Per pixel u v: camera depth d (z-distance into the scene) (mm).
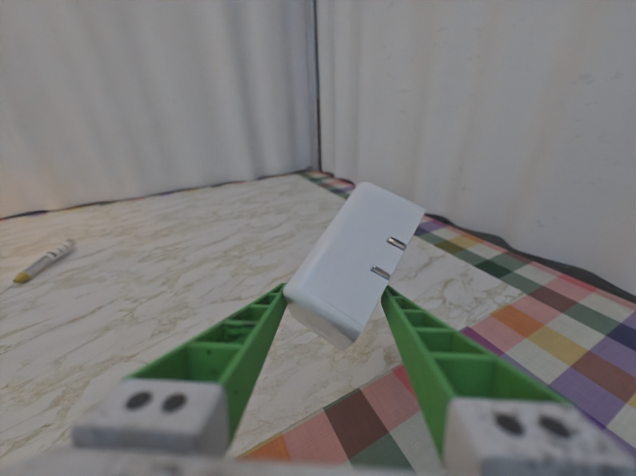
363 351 236
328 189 680
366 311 107
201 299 309
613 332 245
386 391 204
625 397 193
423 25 432
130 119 615
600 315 264
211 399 53
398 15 472
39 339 264
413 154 512
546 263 1852
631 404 188
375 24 510
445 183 472
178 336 260
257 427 184
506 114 356
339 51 627
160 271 366
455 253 379
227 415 59
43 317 292
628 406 187
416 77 470
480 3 354
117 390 55
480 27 362
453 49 390
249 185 741
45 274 370
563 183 318
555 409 50
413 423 183
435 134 449
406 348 85
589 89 277
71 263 395
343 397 201
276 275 346
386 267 116
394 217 129
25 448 178
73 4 500
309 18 668
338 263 117
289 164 847
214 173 755
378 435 177
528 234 362
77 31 516
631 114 263
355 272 115
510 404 51
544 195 335
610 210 297
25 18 488
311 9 662
